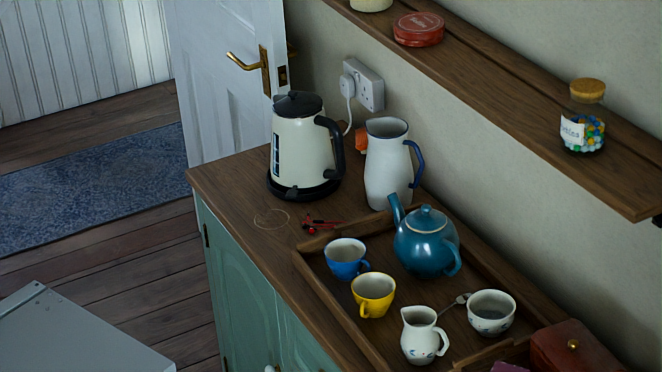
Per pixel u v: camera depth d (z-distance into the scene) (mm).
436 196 2544
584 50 1868
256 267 2424
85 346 2173
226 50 3092
